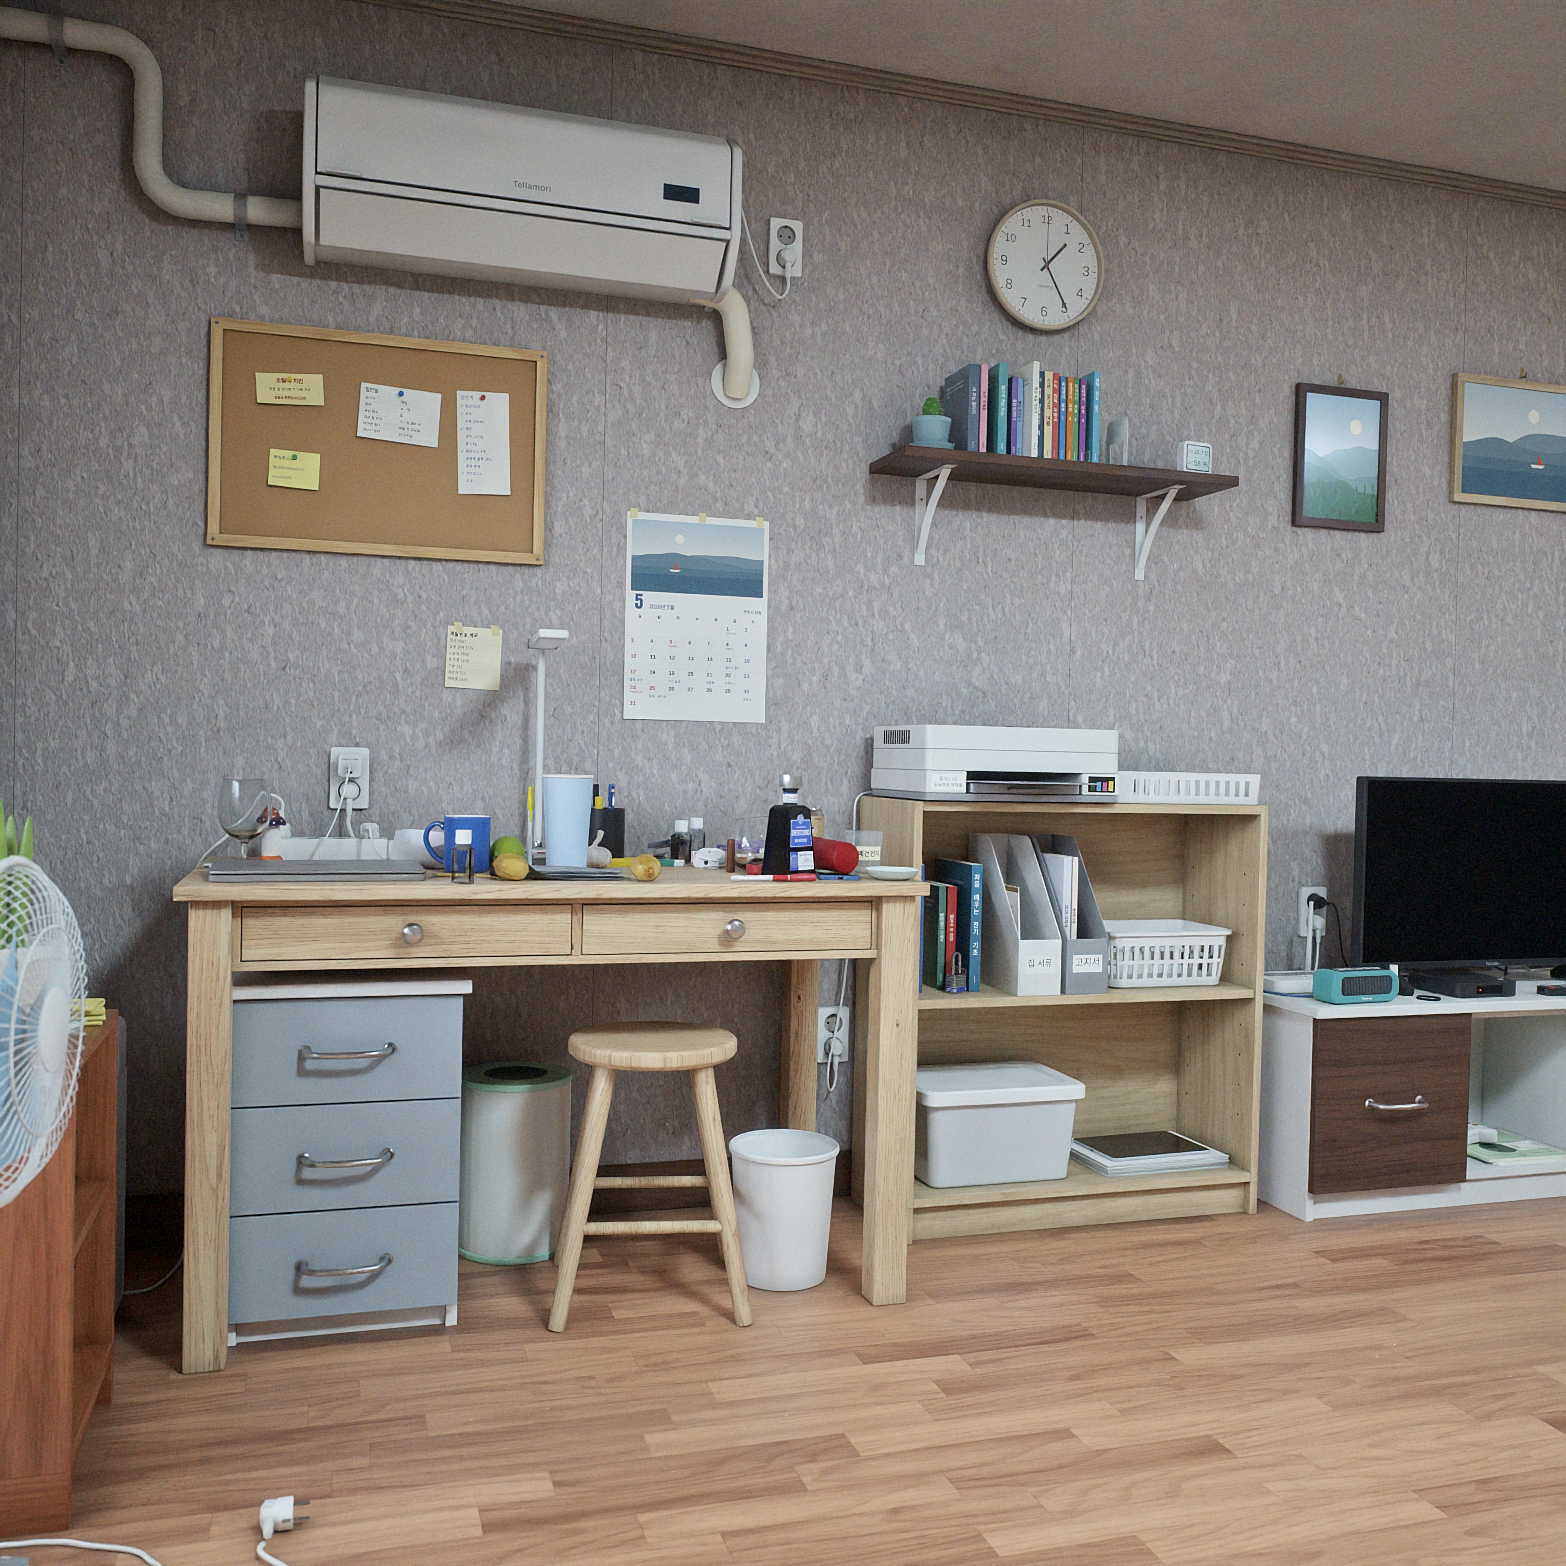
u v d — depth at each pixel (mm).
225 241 2665
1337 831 3434
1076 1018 3192
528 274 2743
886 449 3067
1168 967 3198
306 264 2707
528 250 2678
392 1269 2285
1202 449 3151
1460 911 3235
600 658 2893
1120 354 3230
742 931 2357
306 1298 2247
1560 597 3619
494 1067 2753
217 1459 1879
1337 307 3400
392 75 2747
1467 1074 3060
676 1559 1671
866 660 3064
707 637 2957
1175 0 2710
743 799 2990
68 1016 1497
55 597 2594
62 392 2590
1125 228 3226
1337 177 3392
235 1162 2211
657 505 2921
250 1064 2214
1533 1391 2176
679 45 2891
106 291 2607
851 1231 2845
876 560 3066
